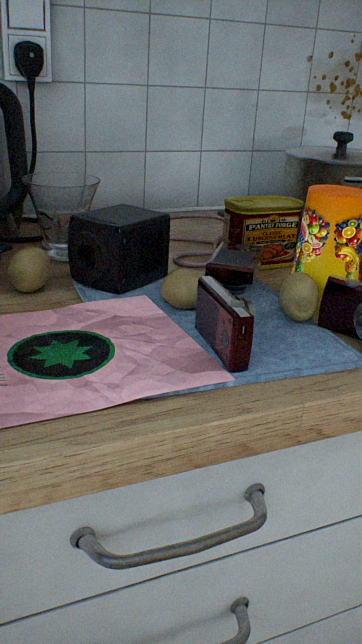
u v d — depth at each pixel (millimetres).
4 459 392
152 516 510
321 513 604
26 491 402
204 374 501
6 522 451
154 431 431
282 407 472
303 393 493
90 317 597
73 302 642
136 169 986
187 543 480
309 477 574
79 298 653
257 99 1025
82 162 946
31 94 846
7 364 507
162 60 935
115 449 418
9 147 737
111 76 913
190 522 532
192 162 1022
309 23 1010
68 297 654
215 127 1014
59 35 862
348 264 632
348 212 611
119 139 956
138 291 672
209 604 588
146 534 516
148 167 993
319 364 534
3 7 808
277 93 1036
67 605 513
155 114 963
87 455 410
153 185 1009
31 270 634
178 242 871
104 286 658
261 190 1098
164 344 550
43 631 511
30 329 572
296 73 1036
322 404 486
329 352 557
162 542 527
